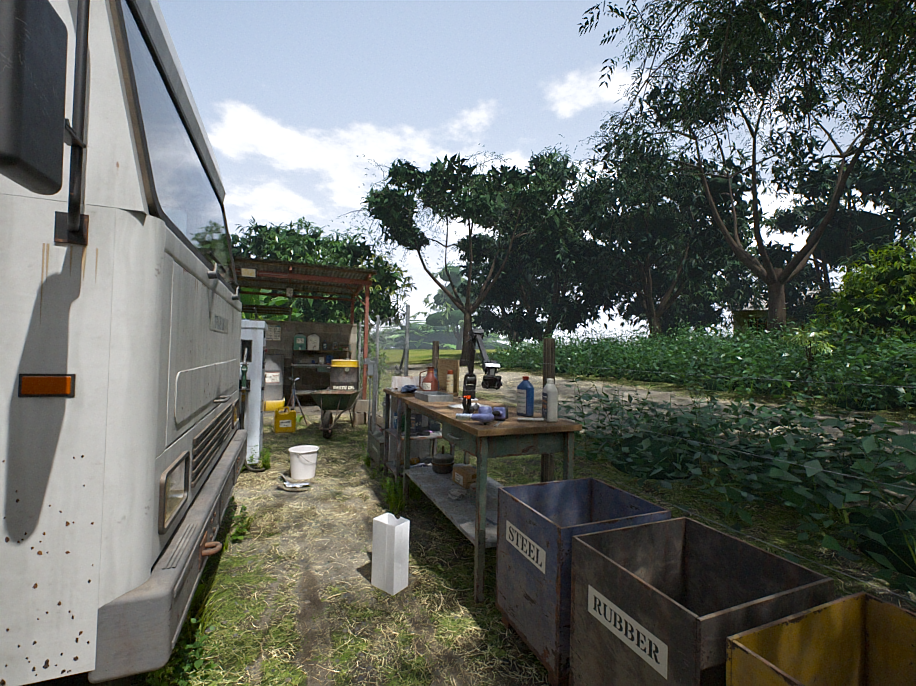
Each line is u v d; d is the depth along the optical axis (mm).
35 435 930
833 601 1072
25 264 927
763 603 1067
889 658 1064
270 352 9244
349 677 1547
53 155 736
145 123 2009
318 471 4130
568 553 1492
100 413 974
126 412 1000
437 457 3214
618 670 1212
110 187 986
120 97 996
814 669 1026
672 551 1585
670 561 1581
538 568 1601
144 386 1033
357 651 1682
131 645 991
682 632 1024
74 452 955
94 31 979
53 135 734
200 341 1594
